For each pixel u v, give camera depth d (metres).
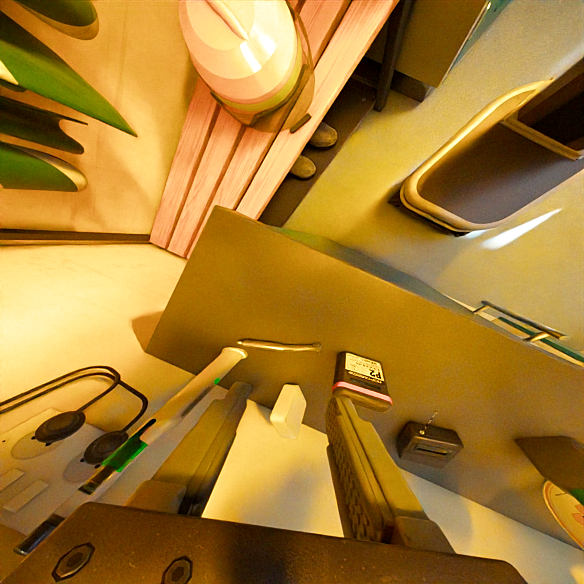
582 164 0.530
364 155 0.810
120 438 0.219
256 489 0.257
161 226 0.719
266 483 0.267
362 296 0.205
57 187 0.371
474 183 0.600
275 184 0.561
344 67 0.416
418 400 0.263
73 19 0.259
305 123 0.477
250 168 0.555
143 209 0.671
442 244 0.907
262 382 0.326
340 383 0.191
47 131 0.327
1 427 0.218
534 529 0.364
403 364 0.238
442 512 0.325
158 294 0.537
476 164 0.578
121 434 0.223
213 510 0.226
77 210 0.529
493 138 0.544
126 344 0.367
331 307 0.221
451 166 0.593
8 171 0.296
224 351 0.294
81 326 0.363
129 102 0.442
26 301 0.364
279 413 0.253
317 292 0.215
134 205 0.637
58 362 0.296
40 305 0.368
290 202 0.900
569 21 0.556
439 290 1.015
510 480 0.304
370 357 0.244
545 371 0.200
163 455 0.251
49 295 0.395
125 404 0.283
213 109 0.506
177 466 0.058
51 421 0.209
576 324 0.946
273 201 0.915
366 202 0.893
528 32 0.579
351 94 0.679
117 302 0.451
